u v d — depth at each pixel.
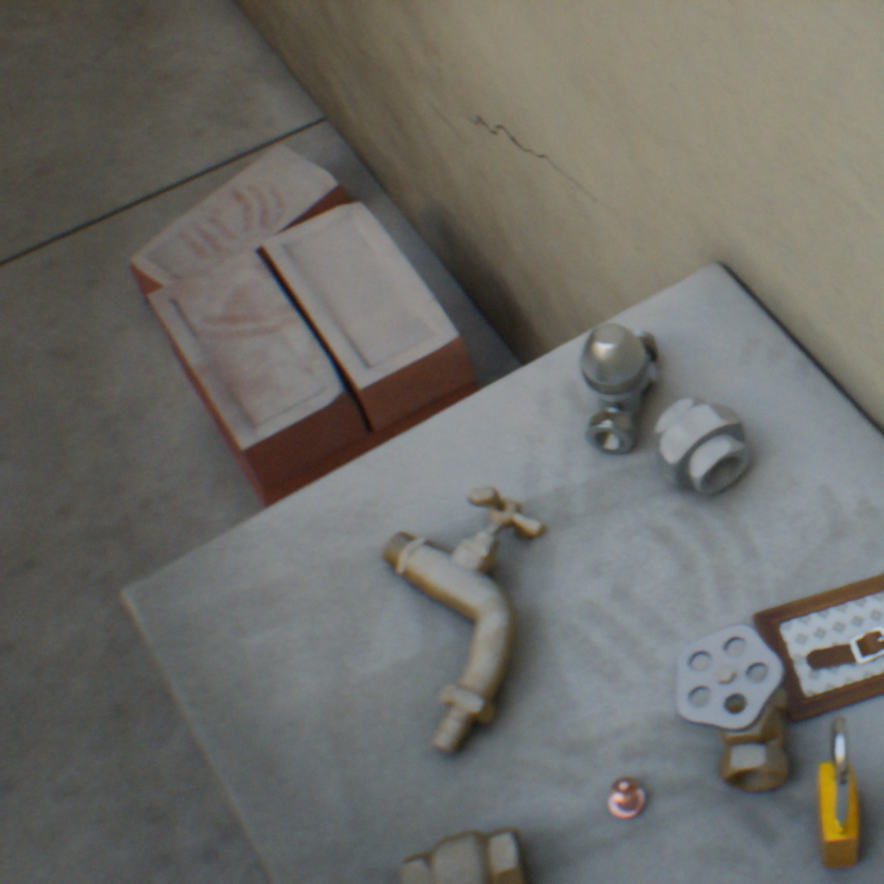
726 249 1.037
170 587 0.877
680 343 1.000
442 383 1.526
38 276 1.831
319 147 1.982
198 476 1.651
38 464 1.657
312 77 1.952
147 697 1.485
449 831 0.788
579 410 0.963
